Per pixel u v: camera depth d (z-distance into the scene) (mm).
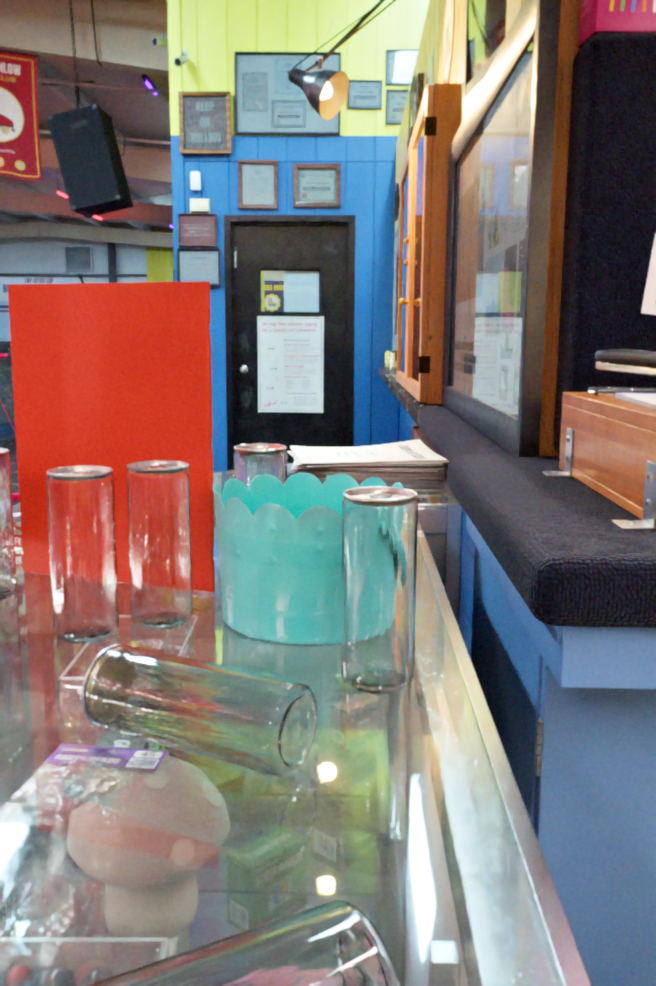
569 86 1305
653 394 1075
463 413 2046
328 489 919
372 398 6380
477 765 568
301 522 740
